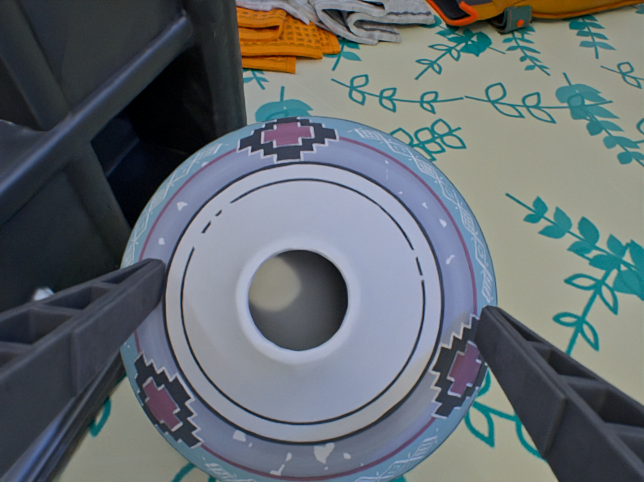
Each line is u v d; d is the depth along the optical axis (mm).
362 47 424
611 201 328
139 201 267
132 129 291
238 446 122
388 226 118
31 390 71
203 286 112
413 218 125
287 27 402
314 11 417
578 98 402
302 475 126
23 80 143
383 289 107
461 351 128
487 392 236
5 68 138
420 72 407
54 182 169
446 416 133
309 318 200
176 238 125
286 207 113
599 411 89
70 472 199
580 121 382
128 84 187
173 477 201
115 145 279
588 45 459
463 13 439
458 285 128
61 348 78
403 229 121
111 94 179
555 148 358
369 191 123
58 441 193
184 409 124
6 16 131
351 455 123
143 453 206
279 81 382
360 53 417
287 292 202
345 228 109
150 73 198
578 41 462
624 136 374
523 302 270
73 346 81
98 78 175
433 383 124
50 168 161
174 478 201
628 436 73
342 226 109
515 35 460
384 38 427
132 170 281
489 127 368
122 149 286
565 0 458
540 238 301
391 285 110
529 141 361
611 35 474
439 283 123
